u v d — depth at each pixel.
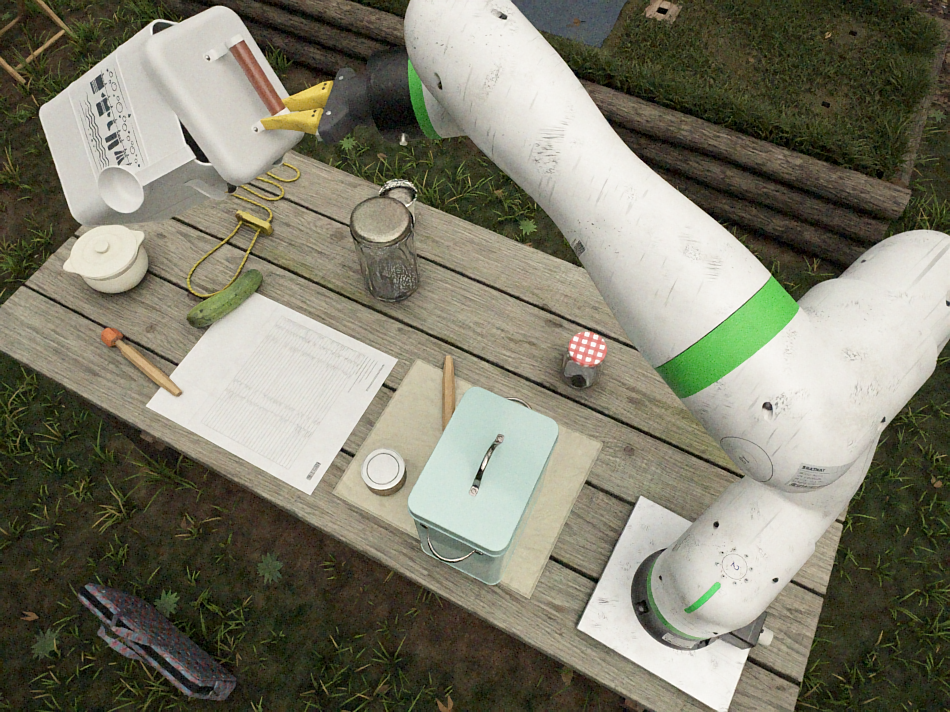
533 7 2.349
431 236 1.406
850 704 1.649
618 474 1.163
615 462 1.173
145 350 1.279
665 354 0.544
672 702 0.997
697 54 2.232
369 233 1.161
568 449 1.183
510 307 1.323
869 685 1.669
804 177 2.047
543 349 1.279
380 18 2.370
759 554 0.839
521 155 0.558
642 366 1.262
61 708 1.642
